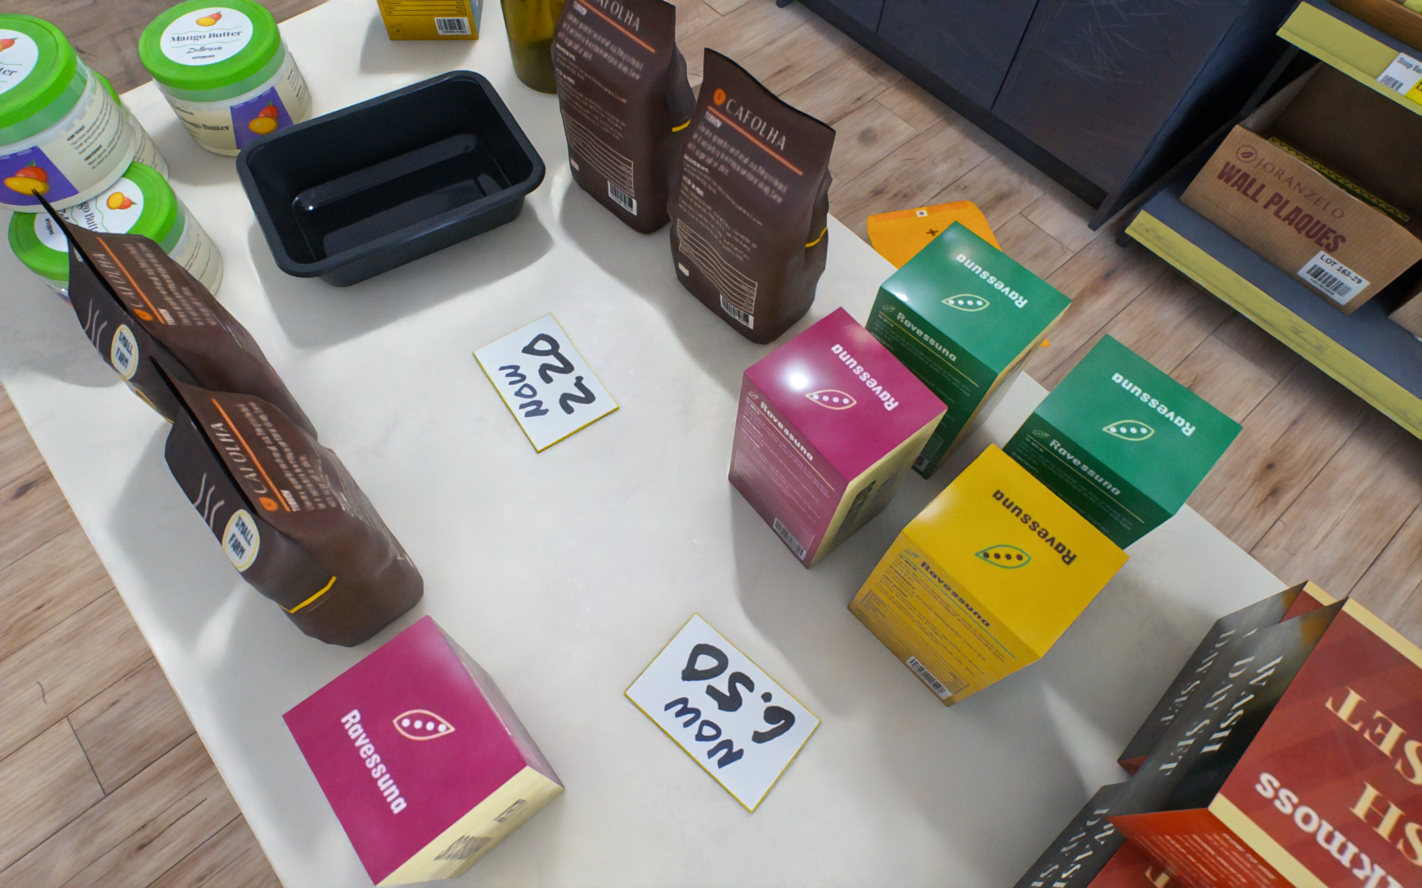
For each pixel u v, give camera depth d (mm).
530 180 542
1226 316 1476
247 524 337
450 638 354
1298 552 1266
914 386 384
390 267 555
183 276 414
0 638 1179
